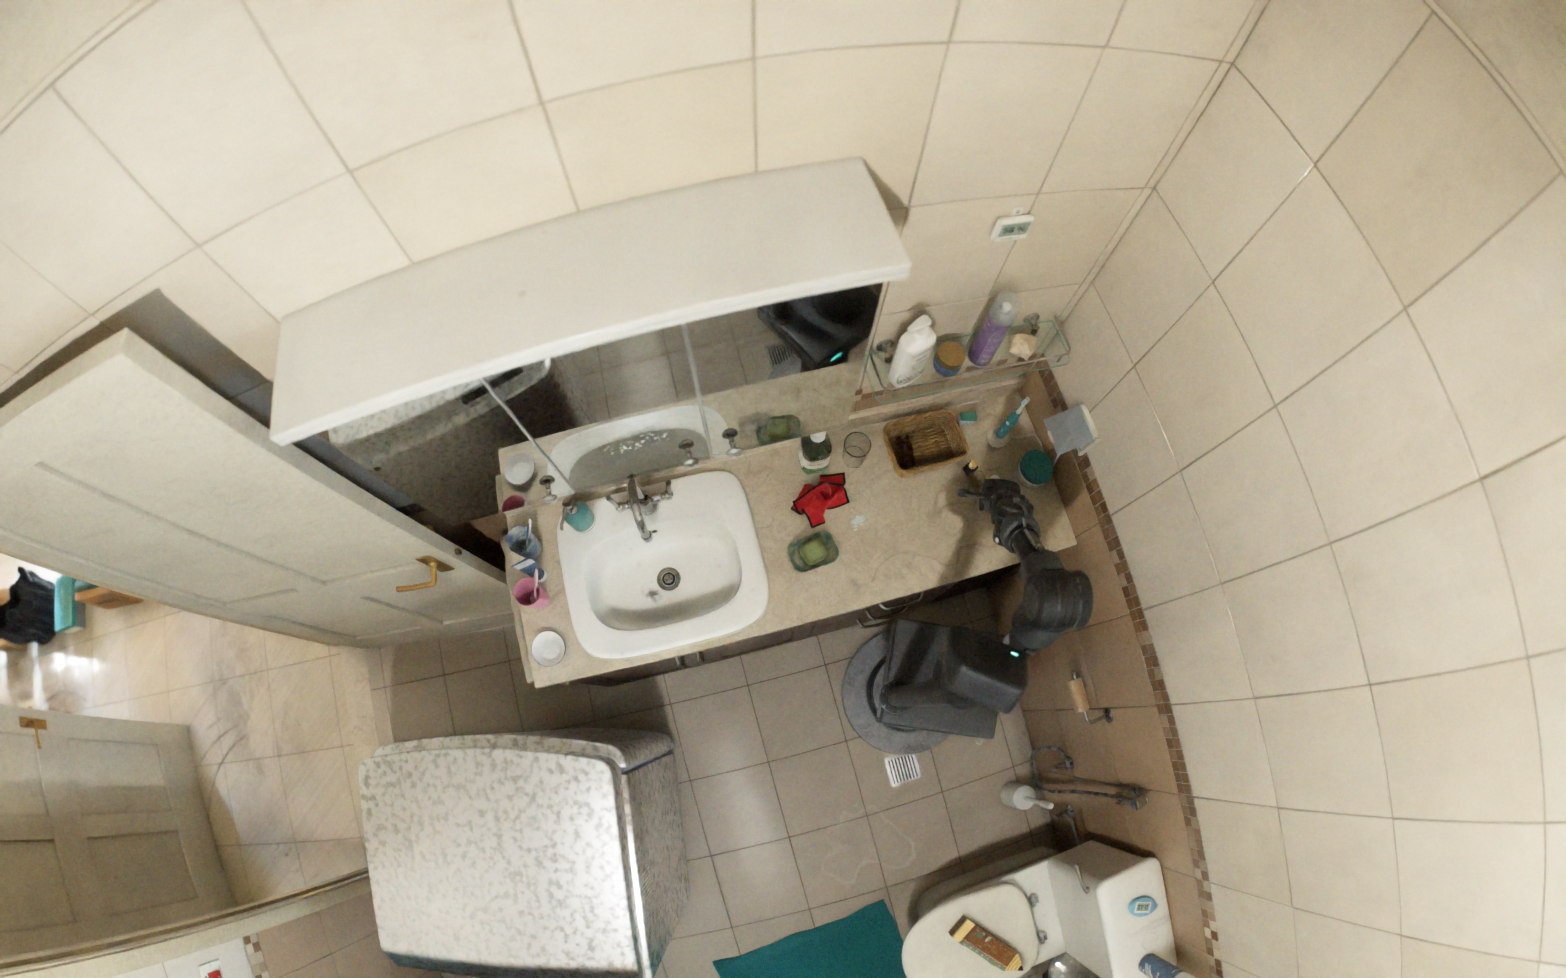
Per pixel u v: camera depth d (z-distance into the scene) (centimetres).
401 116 58.0
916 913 217.4
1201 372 108.8
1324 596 87.0
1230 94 76.4
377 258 77.1
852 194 83.9
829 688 245.8
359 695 239.7
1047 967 188.9
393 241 75.5
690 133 75.3
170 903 166.6
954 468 180.2
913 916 219.6
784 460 180.2
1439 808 59.9
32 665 229.4
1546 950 30.9
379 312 78.3
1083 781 196.8
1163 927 143.8
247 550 120.9
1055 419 171.6
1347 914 78.3
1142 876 149.0
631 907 138.4
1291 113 66.3
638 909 143.5
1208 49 70.2
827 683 246.4
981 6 62.8
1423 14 36.3
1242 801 114.3
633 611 179.0
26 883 97.0
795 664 248.4
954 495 177.9
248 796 222.7
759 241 81.1
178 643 241.6
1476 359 49.4
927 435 182.1
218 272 65.2
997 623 251.5
